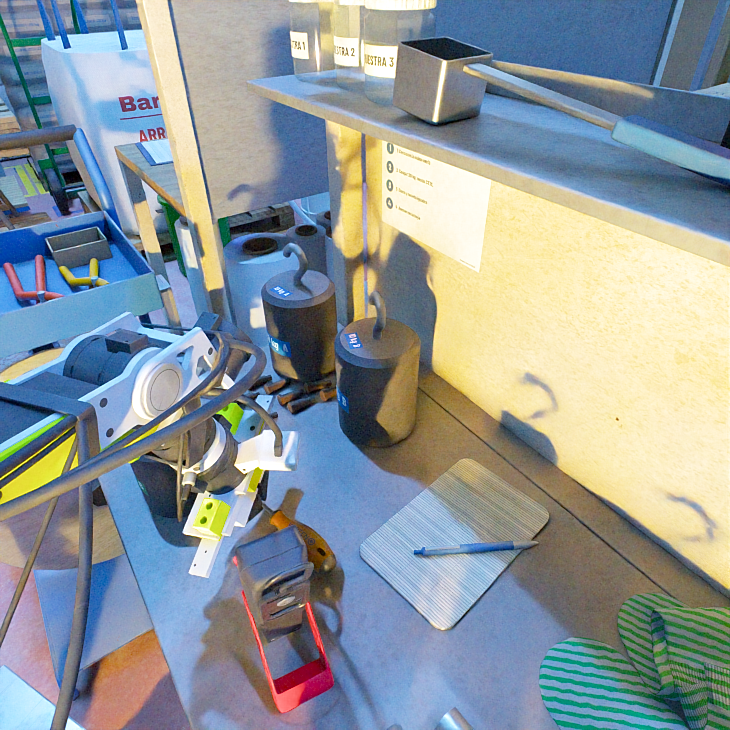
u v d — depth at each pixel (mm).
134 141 2446
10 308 904
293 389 807
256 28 950
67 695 252
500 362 695
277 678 482
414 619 523
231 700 468
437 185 670
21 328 788
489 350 704
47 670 1192
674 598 536
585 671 480
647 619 518
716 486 501
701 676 471
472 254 663
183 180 996
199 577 562
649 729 443
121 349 370
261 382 809
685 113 405
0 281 982
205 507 499
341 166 764
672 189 317
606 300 527
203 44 914
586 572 561
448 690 472
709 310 447
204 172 1025
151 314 2397
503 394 713
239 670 487
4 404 325
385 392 646
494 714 457
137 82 2345
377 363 623
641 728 444
